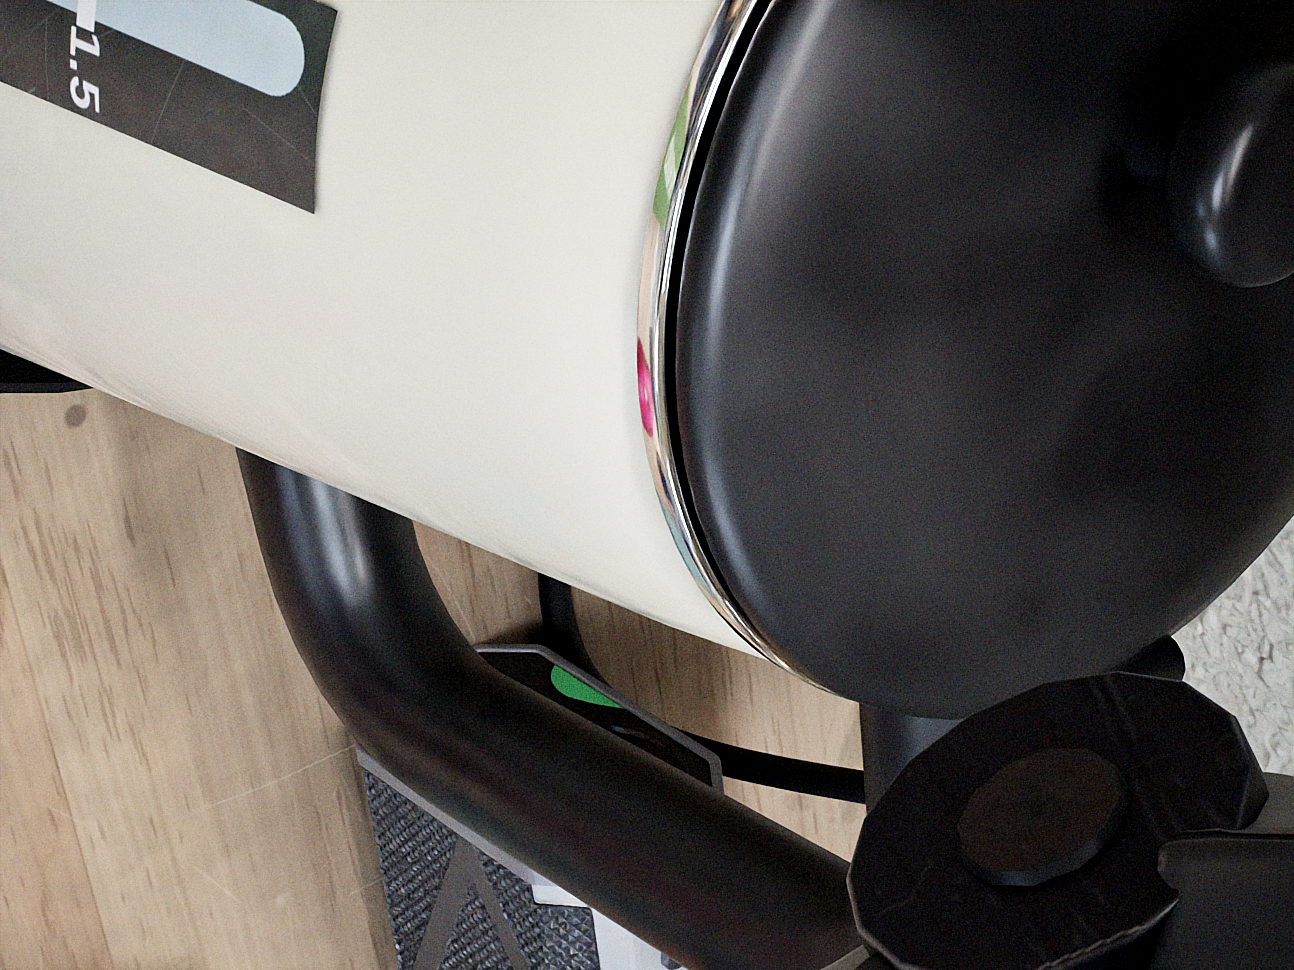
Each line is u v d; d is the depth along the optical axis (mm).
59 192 443
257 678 644
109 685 624
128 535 615
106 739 628
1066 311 394
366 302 406
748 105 363
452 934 654
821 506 385
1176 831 119
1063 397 399
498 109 383
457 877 642
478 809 532
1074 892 119
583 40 377
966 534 399
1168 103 388
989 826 123
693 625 414
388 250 400
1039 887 120
